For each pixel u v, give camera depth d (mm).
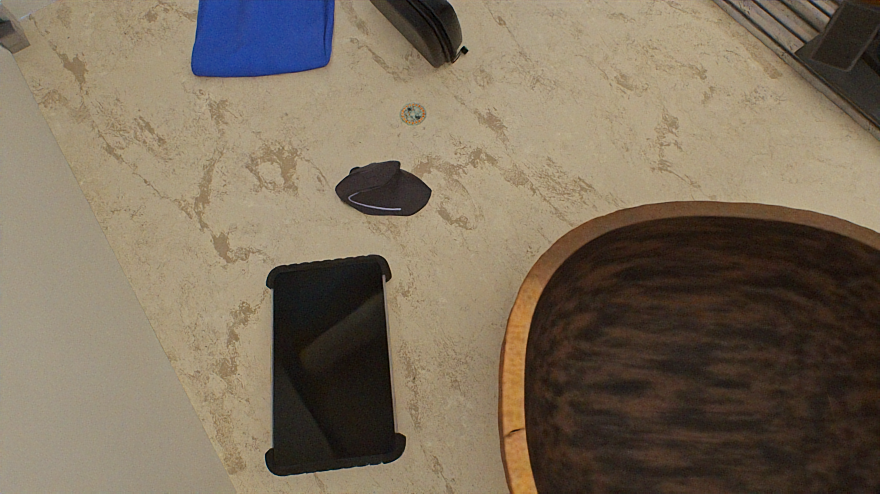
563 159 663
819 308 497
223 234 630
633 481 507
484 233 627
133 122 689
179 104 698
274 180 656
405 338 582
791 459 502
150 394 485
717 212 439
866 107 644
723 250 494
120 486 360
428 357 575
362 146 672
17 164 526
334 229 631
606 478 505
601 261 499
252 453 541
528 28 740
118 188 654
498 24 743
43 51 733
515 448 369
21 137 579
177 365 574
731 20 741
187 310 596
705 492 503
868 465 461
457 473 532
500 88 703
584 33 735
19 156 542
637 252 500
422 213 637
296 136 679
